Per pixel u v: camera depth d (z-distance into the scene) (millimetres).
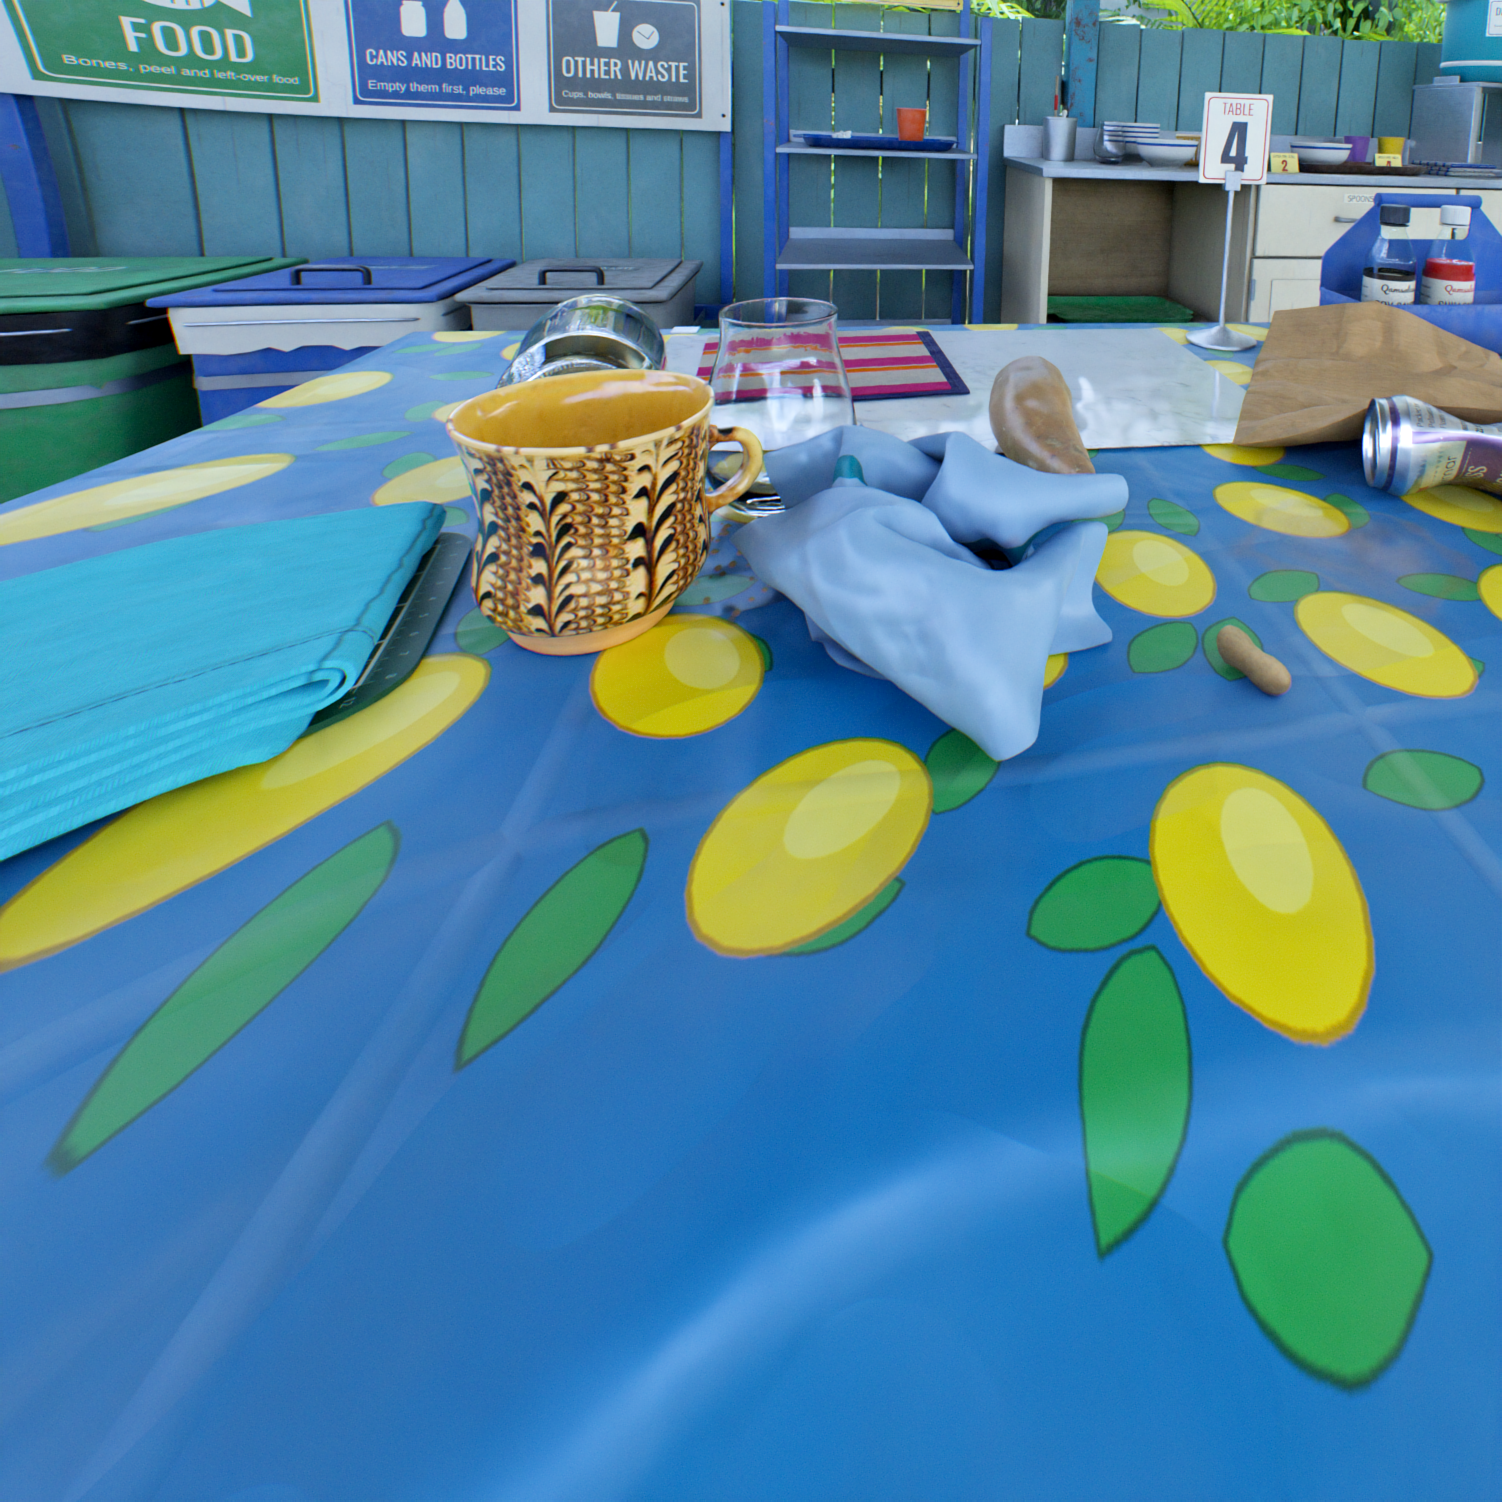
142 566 367
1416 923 240
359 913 245
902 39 1863
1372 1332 208
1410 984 226
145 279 1639
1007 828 262
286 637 316
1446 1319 212
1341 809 275
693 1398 181
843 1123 195
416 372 671
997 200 2433
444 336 775
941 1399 189
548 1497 177
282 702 295
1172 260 2478
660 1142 196
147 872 270
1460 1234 214
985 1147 193
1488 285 950
